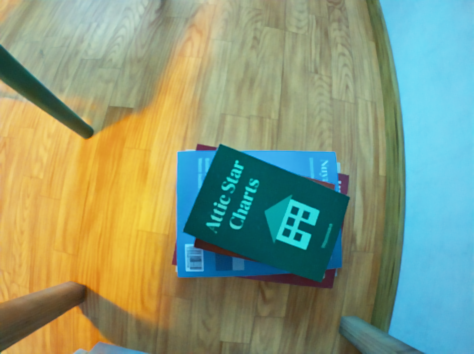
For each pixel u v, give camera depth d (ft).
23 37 1.483
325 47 1.603
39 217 1.281
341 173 1.415
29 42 1.477
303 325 1.286
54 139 1.366
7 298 1.167
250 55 1.542
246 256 1.128
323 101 1.521
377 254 1.381
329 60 1.584
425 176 1.140
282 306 1.299
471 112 0.820
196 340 1.236
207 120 1.446
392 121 1.433
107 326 1.210
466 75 0.830
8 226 1.250
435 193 1.049
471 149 0.825
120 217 1.322
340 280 1.342
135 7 1.569
